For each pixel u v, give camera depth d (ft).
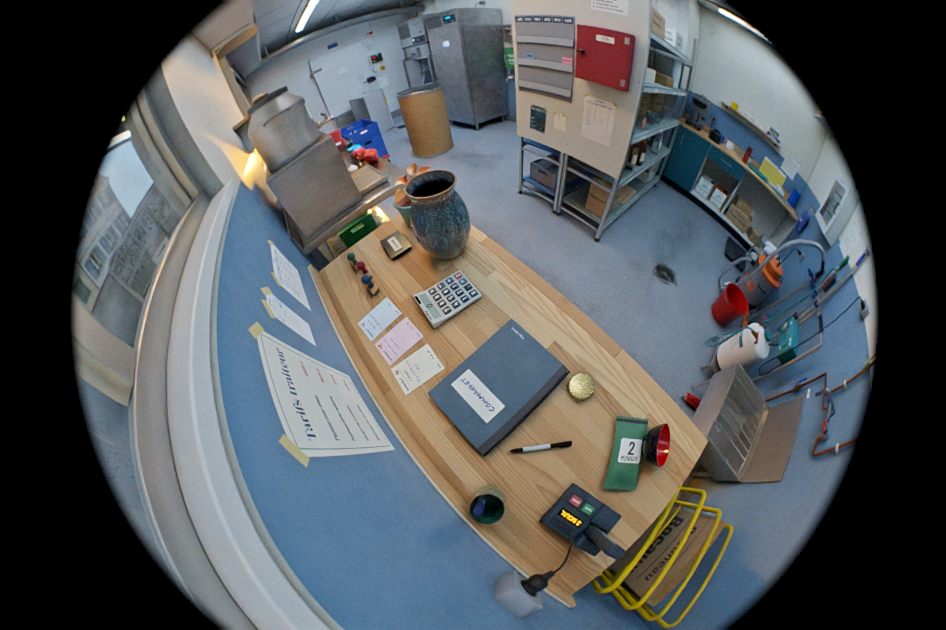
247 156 2.054
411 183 2.092
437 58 7.067
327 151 2.264
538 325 2.244
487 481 1.679
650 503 1.349
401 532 0.779
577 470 1.628
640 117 4.090
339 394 1.380
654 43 2.056
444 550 0.875
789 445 1.031
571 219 6.400
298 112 1.710
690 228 5.980
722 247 5.523
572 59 2.639
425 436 1.894
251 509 0.304
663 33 1.367
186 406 0.283
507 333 2.162
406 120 7.560
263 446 0.523
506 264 2.598
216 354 0.539
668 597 0.929
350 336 2.403
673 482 1.383
